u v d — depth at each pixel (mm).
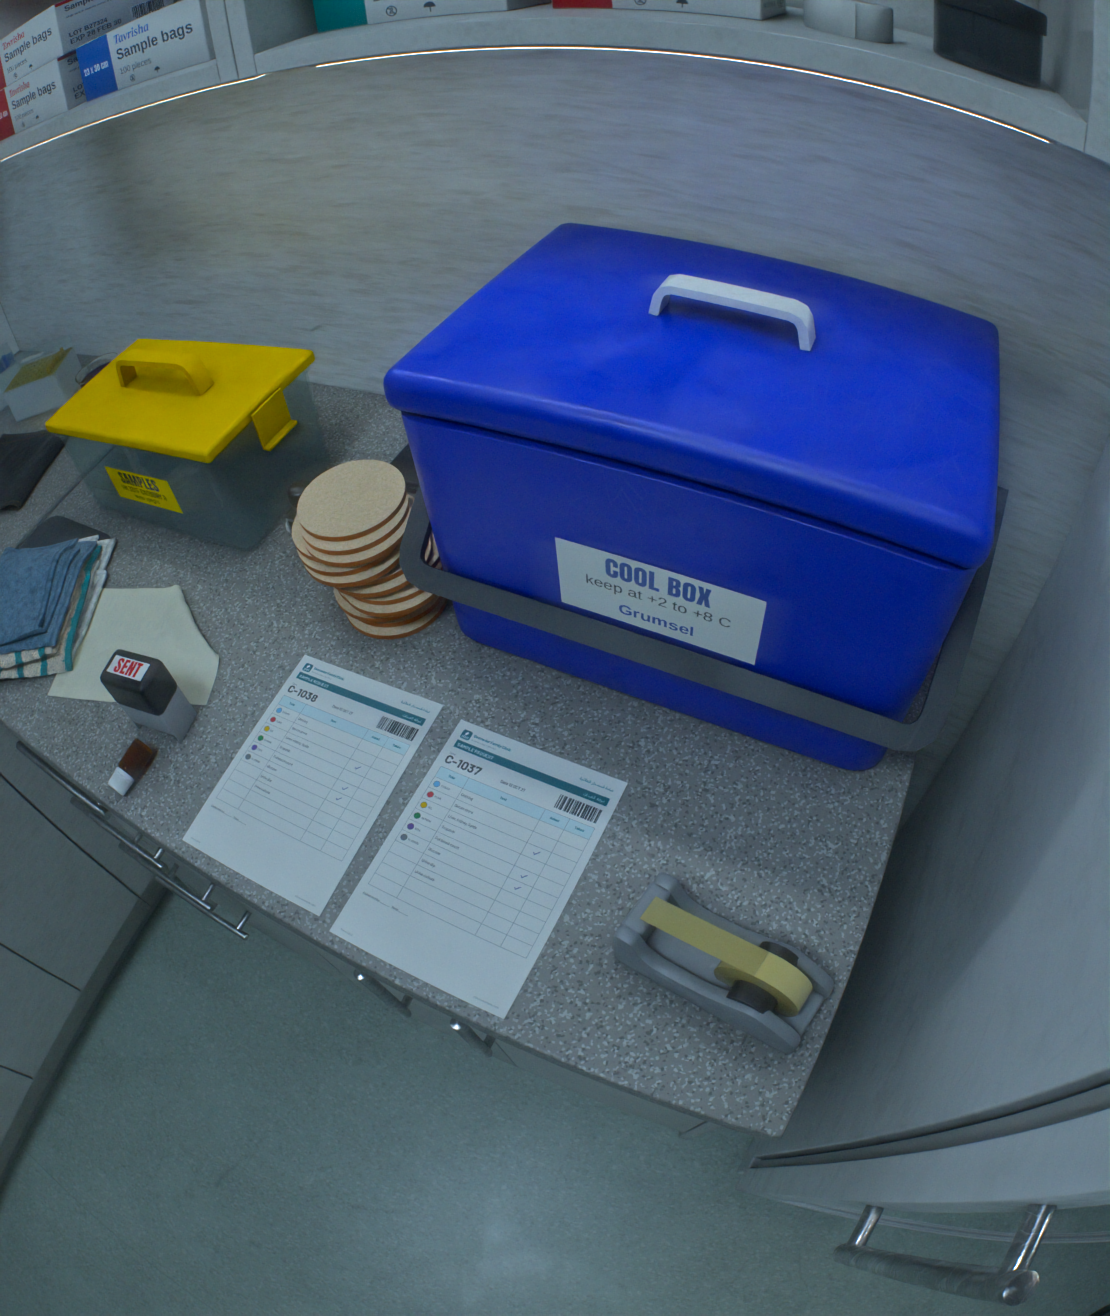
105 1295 934
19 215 966
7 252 1061
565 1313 994
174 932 1490
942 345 512
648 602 575
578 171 637
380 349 929
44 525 900
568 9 329
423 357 524
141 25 394
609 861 600
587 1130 1229
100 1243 1022
